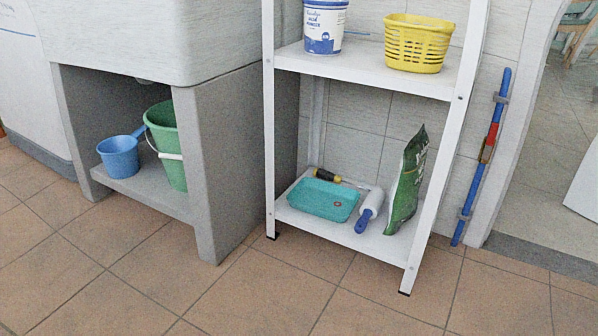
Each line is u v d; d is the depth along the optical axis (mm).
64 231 1129
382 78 718
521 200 1347
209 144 840
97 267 1009
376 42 968
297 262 1055
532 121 2057
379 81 724
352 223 1028
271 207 1062
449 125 693
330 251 1097
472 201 1027
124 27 729
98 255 1050
